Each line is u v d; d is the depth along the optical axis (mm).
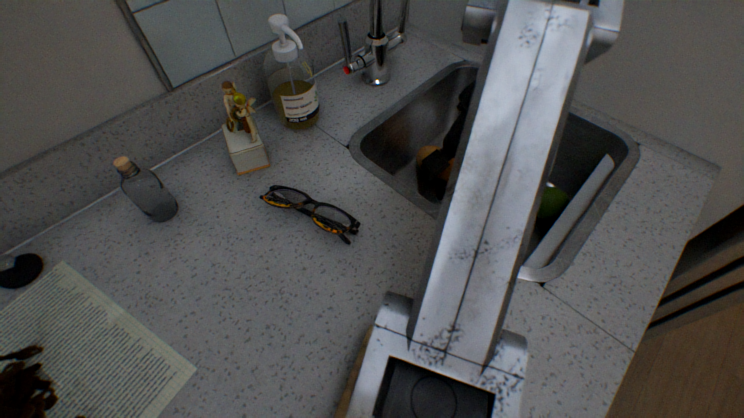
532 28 188
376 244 448
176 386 352
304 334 383
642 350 1241
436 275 201
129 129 461
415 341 204
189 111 509
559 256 440
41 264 421
